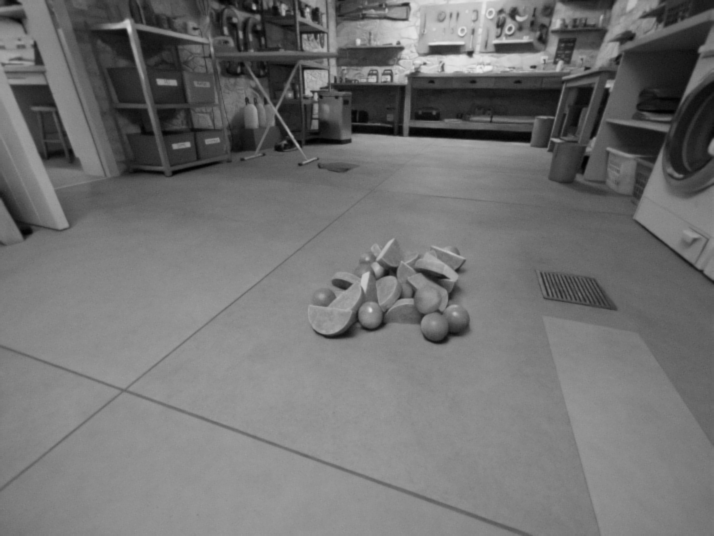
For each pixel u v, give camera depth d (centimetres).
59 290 102.4
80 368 73.4
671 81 219.2
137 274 112.2
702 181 118.4
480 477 53.5
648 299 102.6
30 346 79.6
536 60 482.3
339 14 538.4
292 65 424.5
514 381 71.9
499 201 199.6
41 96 302.2
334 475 53.4
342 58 565.5
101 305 95.4
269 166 289.2
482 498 50.7
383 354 78.8
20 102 289.2
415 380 71.7
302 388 69.3
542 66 483.1
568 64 472.6
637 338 85.6
